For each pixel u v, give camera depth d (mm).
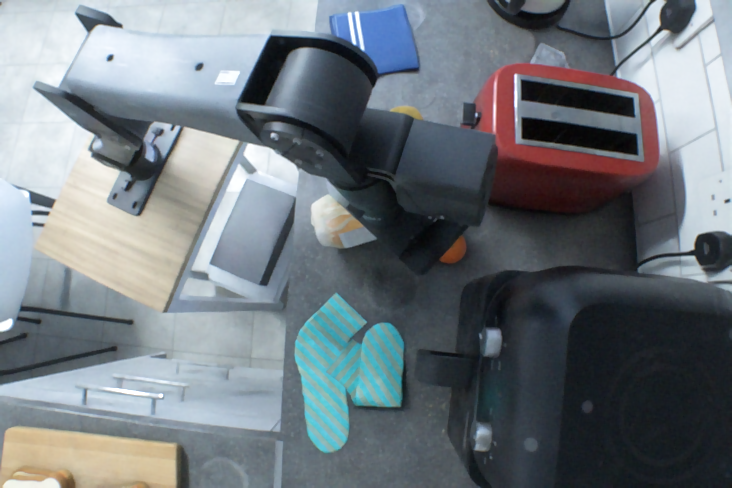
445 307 638
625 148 517
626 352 325
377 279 647
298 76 206
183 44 247
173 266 647
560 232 659
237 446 599
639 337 327
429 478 589
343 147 219
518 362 352
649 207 628
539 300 351
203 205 666
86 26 287
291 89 205
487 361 427
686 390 318
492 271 648
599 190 527
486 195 280
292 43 222
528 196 589
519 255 653
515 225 662
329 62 207
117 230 659
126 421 605
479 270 649
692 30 509
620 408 316
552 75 505
